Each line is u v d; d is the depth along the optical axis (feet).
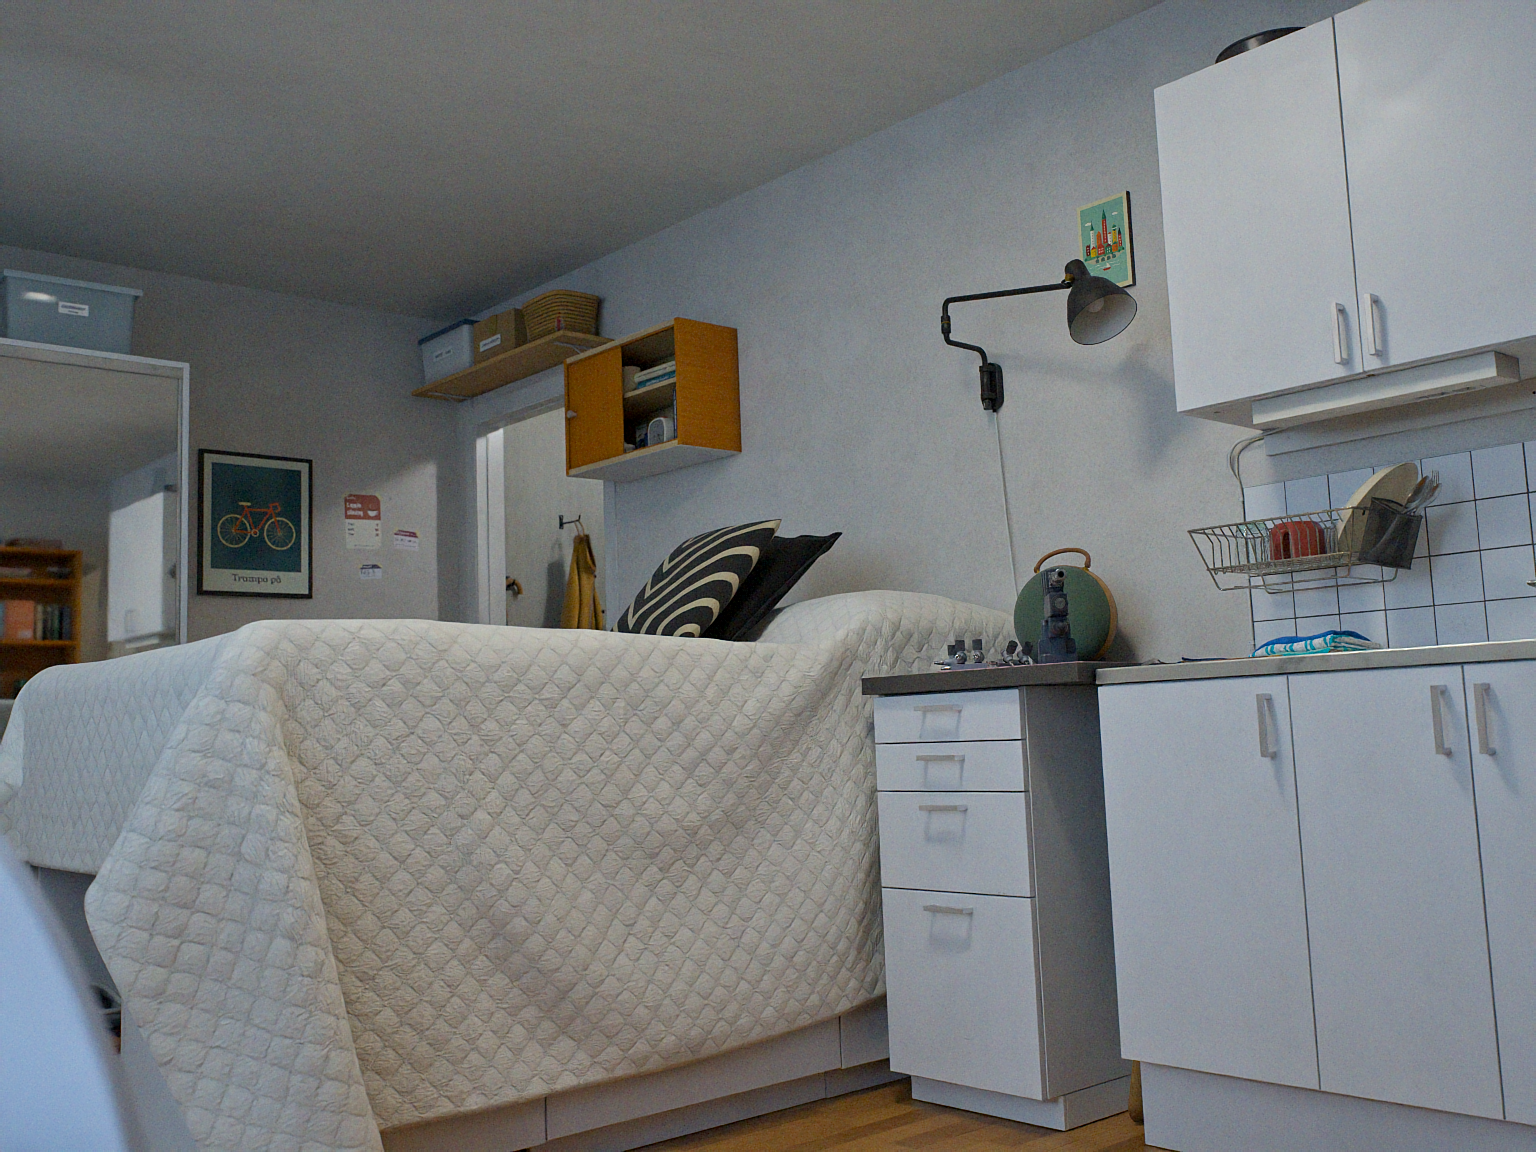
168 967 7.446
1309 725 8.286
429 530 19.076
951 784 10.100
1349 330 9.066
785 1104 10.376
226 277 17.402
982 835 9.874
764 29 11.781
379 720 8.317
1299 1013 8.242
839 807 10.568
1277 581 10.570
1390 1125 8.030
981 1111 10.029
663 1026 9.303
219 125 13.194
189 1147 8.233
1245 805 8.555
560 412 20.653
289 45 11.750
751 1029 9.789
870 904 10.685
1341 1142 8.230
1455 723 7.684
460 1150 8.498
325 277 17.539
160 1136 8.564
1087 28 11.971
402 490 18.884
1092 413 11.884
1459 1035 7.587
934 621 11.530
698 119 13.451
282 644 8.000
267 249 16.489
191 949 7.489
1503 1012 7.432
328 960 7.619
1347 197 9.122
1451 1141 7.784
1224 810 8.654
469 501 19.131
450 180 14.679
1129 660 11.501
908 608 11.462
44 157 13.749
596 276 17.265
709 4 11.346
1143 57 11.693
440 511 19.214
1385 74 8.978
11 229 15.573
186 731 7.656
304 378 18.170
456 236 16.298
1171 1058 8.832
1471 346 8.507
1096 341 10.827
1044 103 12.415
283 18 11.315
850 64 12.457
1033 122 12.493
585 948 8.990
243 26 11.416
